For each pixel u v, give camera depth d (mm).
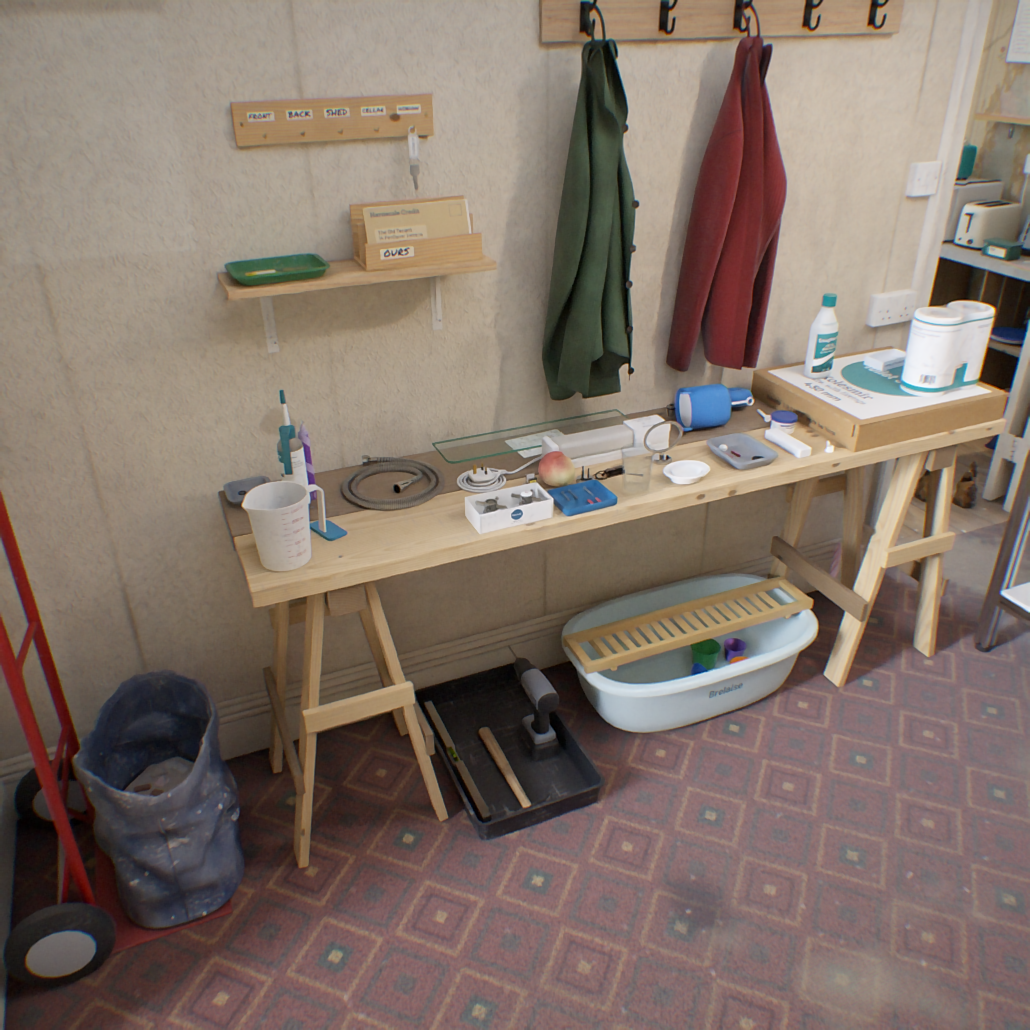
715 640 2733
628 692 2327
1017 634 2863
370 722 2542
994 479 3571
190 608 2199
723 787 2317
